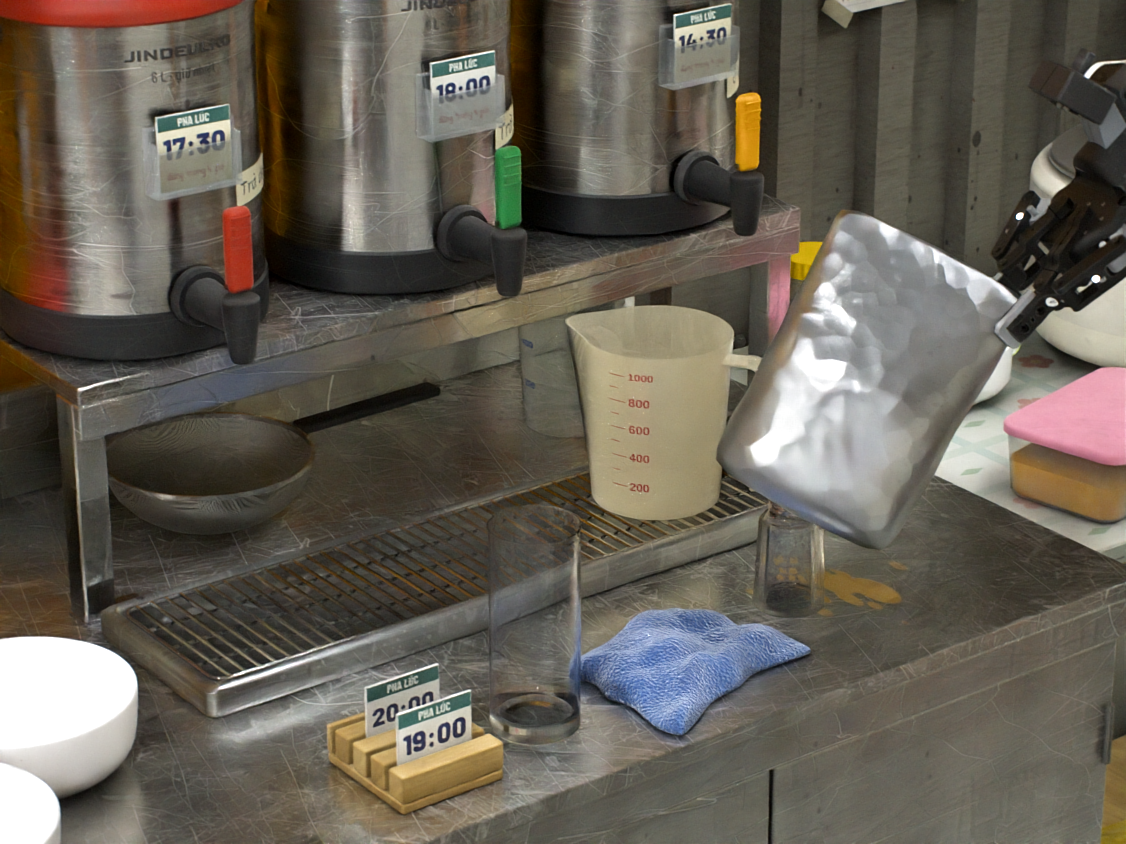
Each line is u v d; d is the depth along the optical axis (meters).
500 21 2.257
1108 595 2.251
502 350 2.657
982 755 2.234
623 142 2.370
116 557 2.298
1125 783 3.291
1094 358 2.735
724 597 2.235
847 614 2.209
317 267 2.278
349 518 2.364
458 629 2.165
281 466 2.458
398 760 1.947
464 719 1.970
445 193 2.259
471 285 2.300
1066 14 3.008
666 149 2.380
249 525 2.305
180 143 2.094
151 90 2.081
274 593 2.197
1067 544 2.321
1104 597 2.249
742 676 2.104
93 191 2.103
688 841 2.070
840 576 2.267
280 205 2.287
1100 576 2.269
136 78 2.075
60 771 1.926
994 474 2.568
